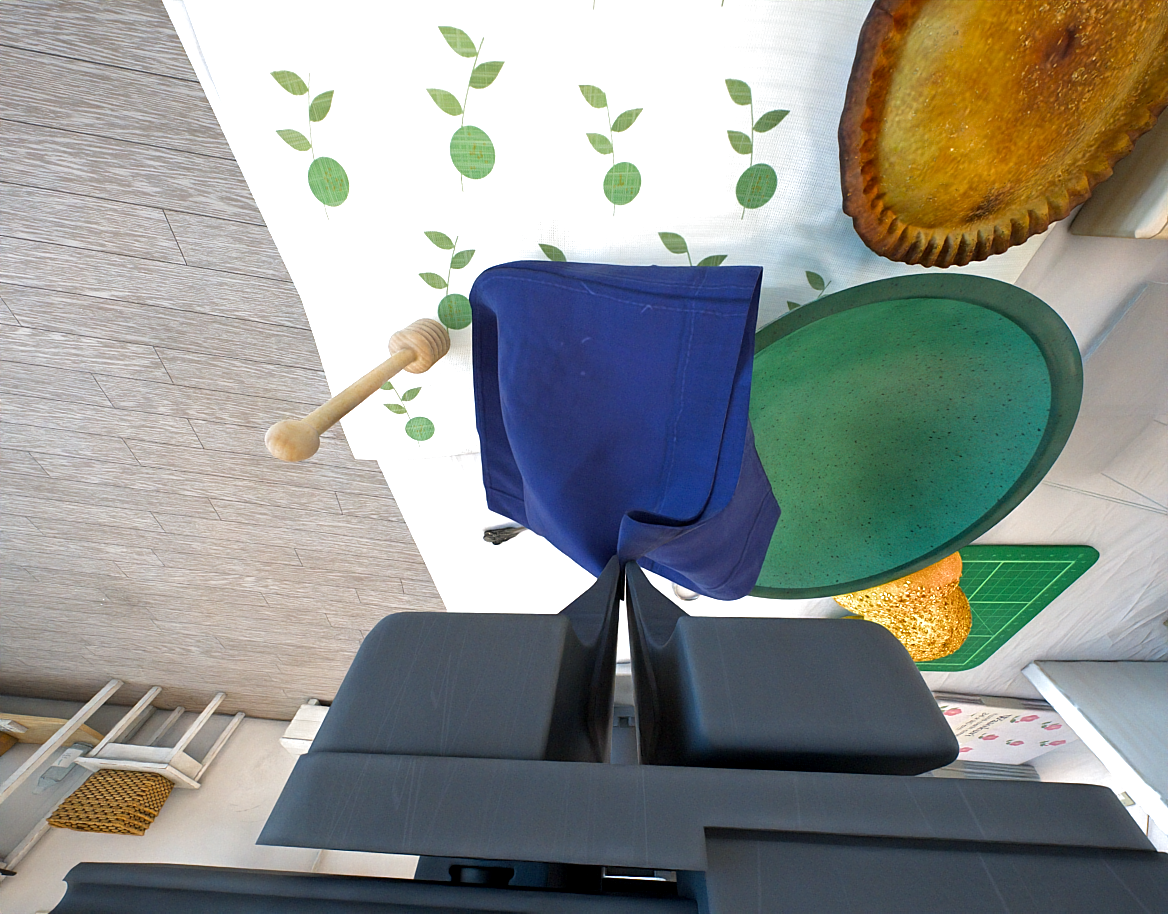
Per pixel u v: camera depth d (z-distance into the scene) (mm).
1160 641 336
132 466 1163
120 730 1919
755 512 217
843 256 167
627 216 160
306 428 106
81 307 882
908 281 125
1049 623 325
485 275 152
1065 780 549
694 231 163
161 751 1874
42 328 914
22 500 1263
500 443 226
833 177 151
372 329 191
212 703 2059
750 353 135
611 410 154
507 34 130
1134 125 120
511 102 140
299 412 1034
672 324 137
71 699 2226
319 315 188
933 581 211
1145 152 136
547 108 141
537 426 153
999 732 428
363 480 1171
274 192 158
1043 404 154
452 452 235
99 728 2157
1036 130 114
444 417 220
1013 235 139
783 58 132
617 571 123
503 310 149
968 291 126
